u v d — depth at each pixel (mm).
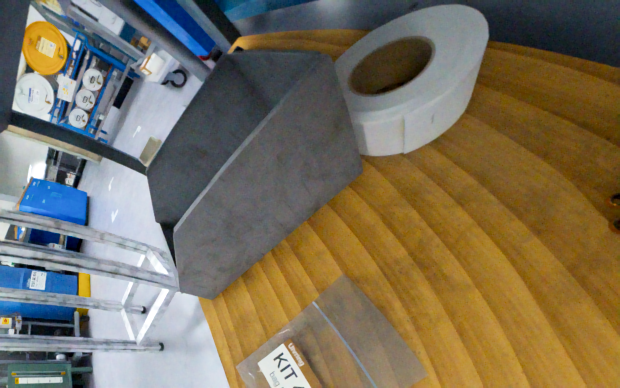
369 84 106
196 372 746
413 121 80
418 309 126
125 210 1462
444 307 107
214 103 197
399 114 82
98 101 1895
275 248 259
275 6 179
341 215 182
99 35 1143
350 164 143
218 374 661
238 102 196
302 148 130
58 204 2538
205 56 663
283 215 208
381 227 148
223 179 157
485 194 66
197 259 254
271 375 250
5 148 3999
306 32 146
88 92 1739
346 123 104
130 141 1631
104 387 1601
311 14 248
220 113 211
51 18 1036
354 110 110
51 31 963
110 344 762
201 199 174
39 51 1100
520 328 58
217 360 668
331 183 167
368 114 102
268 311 271
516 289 59
